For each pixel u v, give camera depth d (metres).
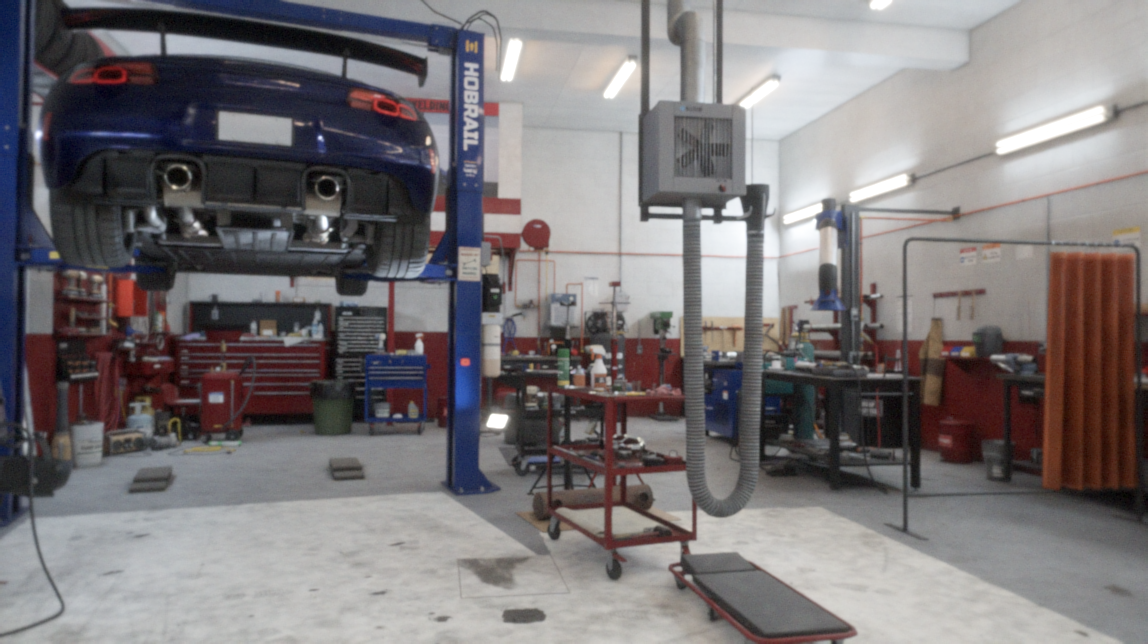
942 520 5.082
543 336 11.308
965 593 3.621
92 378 7.372
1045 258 6.716
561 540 4.510
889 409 8.383
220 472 6.649
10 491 3.305
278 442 8.532
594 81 9.345
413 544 4.400
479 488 5.943
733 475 6.692
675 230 11.721
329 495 5.728
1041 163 6.773
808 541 4.530
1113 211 6.043
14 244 4.860
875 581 3.791
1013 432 7.067
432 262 5.914
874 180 9.381
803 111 10.513
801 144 11.294
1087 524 5.002
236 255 5.363
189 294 10.537
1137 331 5.082
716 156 3.633
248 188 3.559
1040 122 6.790
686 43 3.702
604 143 11.561
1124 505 5.589
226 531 4.658
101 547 4.289
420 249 4.418
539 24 6.984
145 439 7.822
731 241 11.868
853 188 9.856
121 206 4.029
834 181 10.335
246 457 7.472
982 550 4.364
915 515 5.221
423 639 3.023
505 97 9.997
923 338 8.397
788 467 6.678
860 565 4.057
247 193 3.568
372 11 6.737
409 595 3.534
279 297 10.563
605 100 10.091
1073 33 6.445
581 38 7.194
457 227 5.906
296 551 4.239
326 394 9.092
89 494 5.699
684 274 3.708
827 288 6.541
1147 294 5.744
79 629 3.099
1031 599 3.544
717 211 3.909
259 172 3.542
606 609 3.372
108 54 7.939
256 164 3.515
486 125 10.120
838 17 7.433
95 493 5.737
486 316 6.055
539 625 3.179
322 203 3.878
